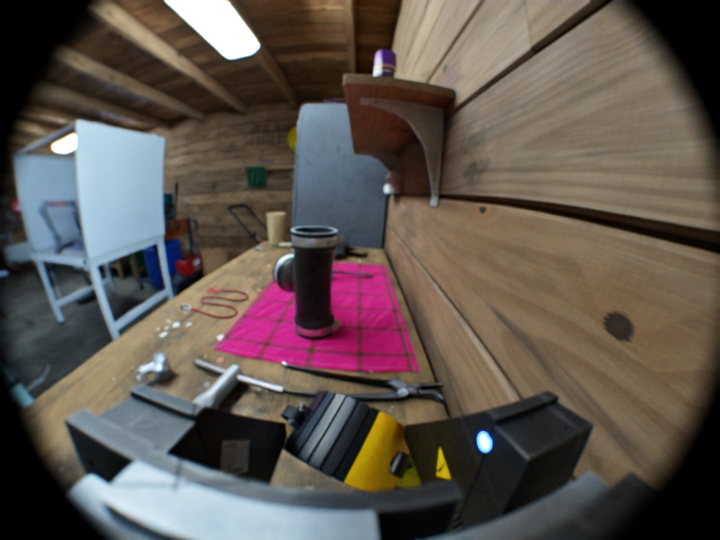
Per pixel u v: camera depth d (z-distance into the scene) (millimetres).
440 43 285
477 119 212
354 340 364
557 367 100
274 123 2122
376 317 442
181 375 221
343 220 1055
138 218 1230
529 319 138
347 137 937
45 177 739
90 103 833
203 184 2313
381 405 239
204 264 2337
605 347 68
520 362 138
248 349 306
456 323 268
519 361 140
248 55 1103
